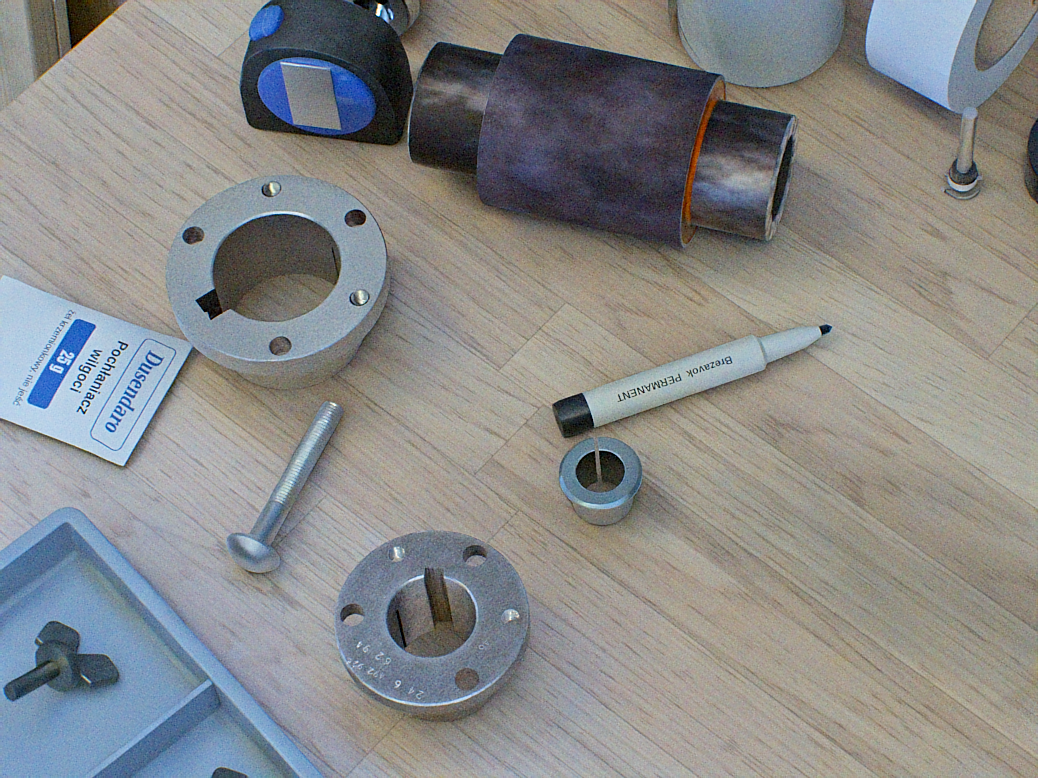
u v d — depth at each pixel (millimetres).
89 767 1146
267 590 1186
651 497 1197
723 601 1171
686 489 1198
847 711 1143
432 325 1246
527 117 1211
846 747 1136
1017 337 1226
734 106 1221
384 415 1225
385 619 1121
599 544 1188
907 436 1205
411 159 1251
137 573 1160
